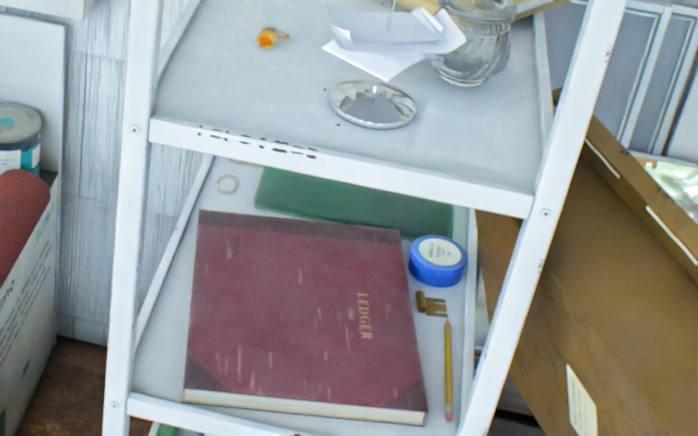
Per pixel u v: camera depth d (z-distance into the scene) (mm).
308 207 1540
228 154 1008
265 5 1256
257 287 1348
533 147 1045
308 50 1172
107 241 1981
